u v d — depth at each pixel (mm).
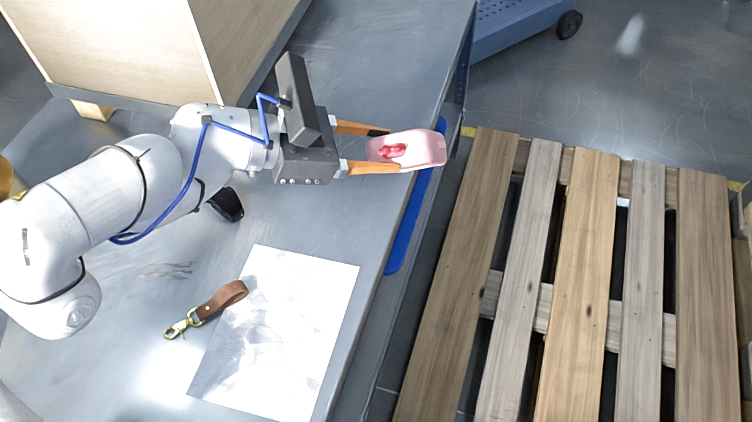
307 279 1011
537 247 1592
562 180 1761
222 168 669
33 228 489
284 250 1049
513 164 1804
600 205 1673
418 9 1482
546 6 2198
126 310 984
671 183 1743
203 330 958
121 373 916
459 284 1529
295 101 628
